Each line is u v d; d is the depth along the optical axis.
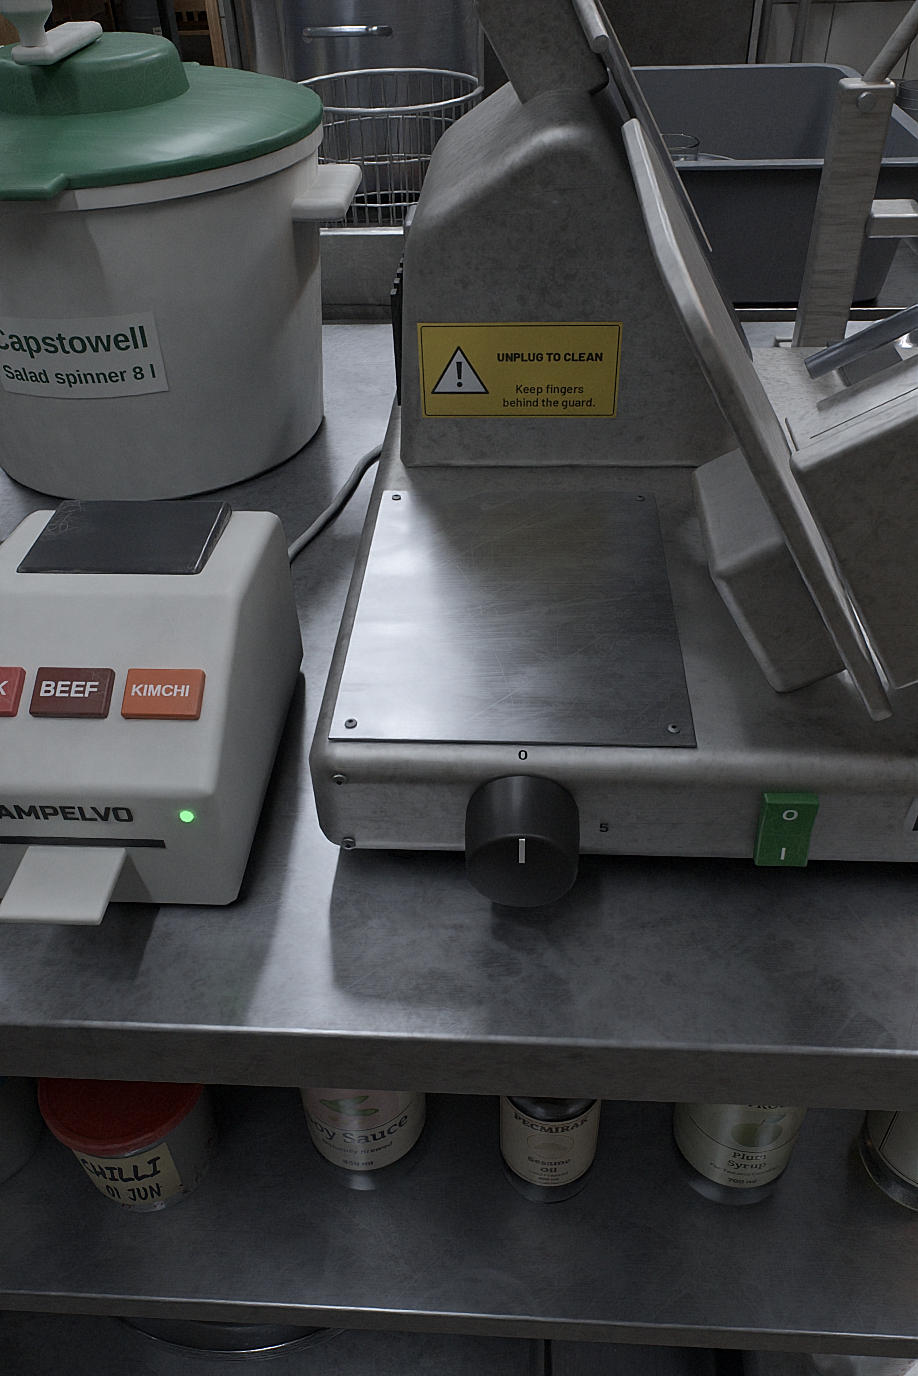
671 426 0.547
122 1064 0.416
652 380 0.532
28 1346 0.932
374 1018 0.399
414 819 0.419
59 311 0.604
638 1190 0.694
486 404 0.545
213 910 0.440
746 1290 0.646
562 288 0.505
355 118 1.128
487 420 0.551
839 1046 0.385
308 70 1.108
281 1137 0.728
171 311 0.617
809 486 0.287
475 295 0.510
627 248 0.492
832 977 0.407
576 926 0.429
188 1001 0.407
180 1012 0.403
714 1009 0.398
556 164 0.470
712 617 0.461
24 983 0.415
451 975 0.413
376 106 1.122
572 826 0.393
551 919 0.432
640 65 2.320
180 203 0.582
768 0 2.558
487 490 0.552
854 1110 0.731
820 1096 0.401
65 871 0.408
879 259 1.034
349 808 0.417
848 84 0.701
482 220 0.487
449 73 1.013
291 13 1.081
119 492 0.690
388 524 0.526
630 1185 0.696
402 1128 0.663
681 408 0.540
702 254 0.464
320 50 1.092
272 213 0.628
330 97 1.118
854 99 0.704
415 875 0.452
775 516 0.306
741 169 0.979
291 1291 0.653
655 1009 0.398
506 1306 0.643
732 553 0.386
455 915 0.435
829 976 0.407
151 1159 0.648
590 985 0.407
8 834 0.416
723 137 1.348
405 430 0.561
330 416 0.794
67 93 0.598
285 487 0.713
